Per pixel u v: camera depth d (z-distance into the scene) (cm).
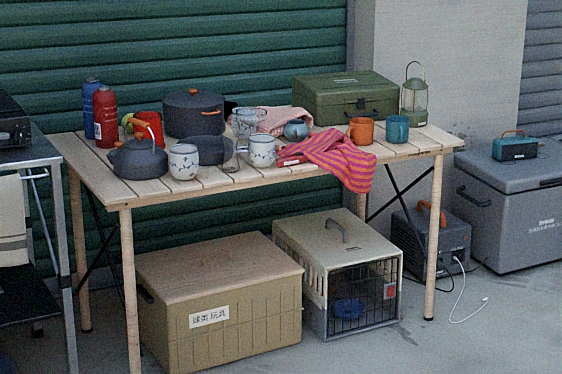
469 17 397.6
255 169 294.2
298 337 334.2
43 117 328.9
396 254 341.9
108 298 353.5
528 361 336.3
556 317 367.1
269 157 292.4
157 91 348.5
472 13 397.8
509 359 336.6
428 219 390.5
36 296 288.5
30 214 336.8
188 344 308.5
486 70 412.4
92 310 344.7
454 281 387.8
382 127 339.7
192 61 353.1
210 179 282.7
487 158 401.2
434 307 366.7
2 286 292.4
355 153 307.9
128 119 279.5
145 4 335.6
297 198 399.3
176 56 348.5
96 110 294.5
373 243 346.9
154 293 307.4
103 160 290.3
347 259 333.4
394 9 375.1
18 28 314.9
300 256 342.4
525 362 335.6
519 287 387.5
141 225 363.0
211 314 309.3
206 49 354.0
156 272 315.0
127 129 310.2
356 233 353.7
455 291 380.0
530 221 392.1
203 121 310.6
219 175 286.1
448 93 404.6
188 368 311.5
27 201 308.2
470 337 348.3
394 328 349.9
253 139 295.5
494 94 419.6
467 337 348.1
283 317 327.5
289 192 395.9
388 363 328.0
